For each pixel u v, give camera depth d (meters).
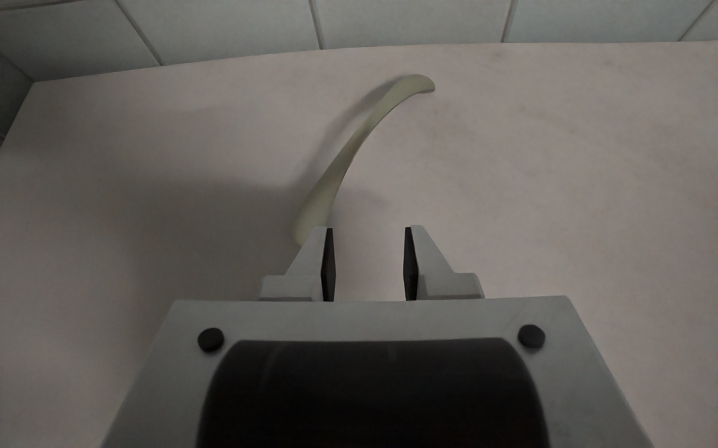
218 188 0.254
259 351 0.066
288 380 0.059
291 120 0.271
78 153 0.283
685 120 0.238
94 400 0.205
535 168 0.235
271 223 0.239
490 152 0.243
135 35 0.308
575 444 0.063
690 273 0.198
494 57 0.276
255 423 0.053
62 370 0.214
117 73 0.316
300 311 0.093
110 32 0.304
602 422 0.065
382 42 0.316
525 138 0.245
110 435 0.067
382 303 0.095
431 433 0.052
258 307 0.095
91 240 0.249
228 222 0.243
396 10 0.285
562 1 0.267
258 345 0.068
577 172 0.231
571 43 0.276
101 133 0.289
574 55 0.270
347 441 0.052
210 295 0.224
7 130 0.333
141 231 0.247
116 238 0.247
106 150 0.281
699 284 0.195
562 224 0.219
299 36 0.312
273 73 0.292
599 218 0.217
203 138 0.273
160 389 0.075
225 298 0.223
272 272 0.226
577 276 0.205
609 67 0.262
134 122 0.289
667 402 0.174
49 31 0.301
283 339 0.086
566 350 0.080
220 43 0.318
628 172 0.227
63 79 0.323
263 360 0.063
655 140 0.234
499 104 0.258
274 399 0.056
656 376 0.180
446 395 0.055
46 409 0.205
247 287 0.224
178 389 0.075
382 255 0.223
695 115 0.239
